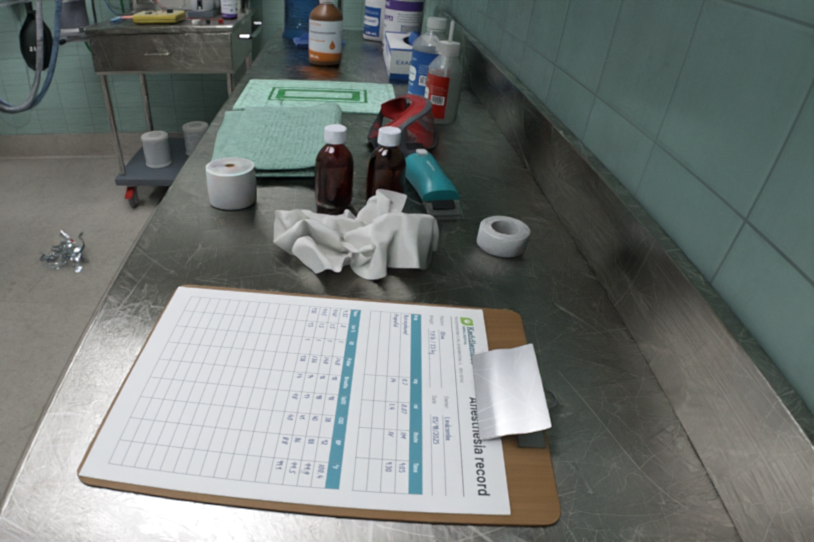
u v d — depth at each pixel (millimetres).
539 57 769
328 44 1159
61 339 1570
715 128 387
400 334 456
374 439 364
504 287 530
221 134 766
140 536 290
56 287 1776
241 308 467
